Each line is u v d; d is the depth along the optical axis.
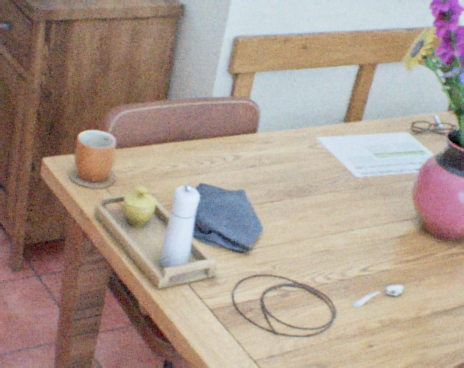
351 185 2.353
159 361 2.837
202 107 2.446
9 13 2.845
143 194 1.983
